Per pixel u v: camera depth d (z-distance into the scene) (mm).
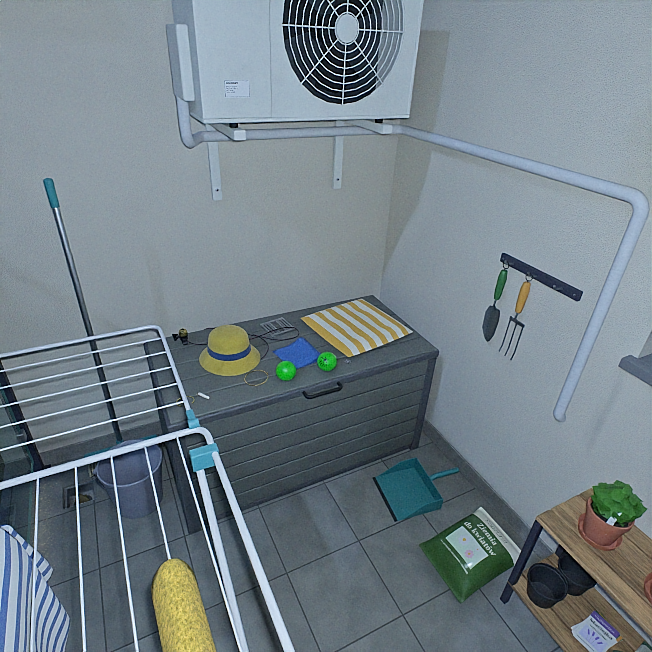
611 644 1375
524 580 1547
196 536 1764
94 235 1652
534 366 1588
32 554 884
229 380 1661
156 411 2147
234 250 1924
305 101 1419
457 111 1665
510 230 1561
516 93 1430
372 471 2067
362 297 2245
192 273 1891
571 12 1228
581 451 1487
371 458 2080
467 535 1652
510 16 1394
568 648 1375
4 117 1378
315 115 1454
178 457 1550
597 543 1288
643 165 1147
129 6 1381
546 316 1501
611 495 1212
